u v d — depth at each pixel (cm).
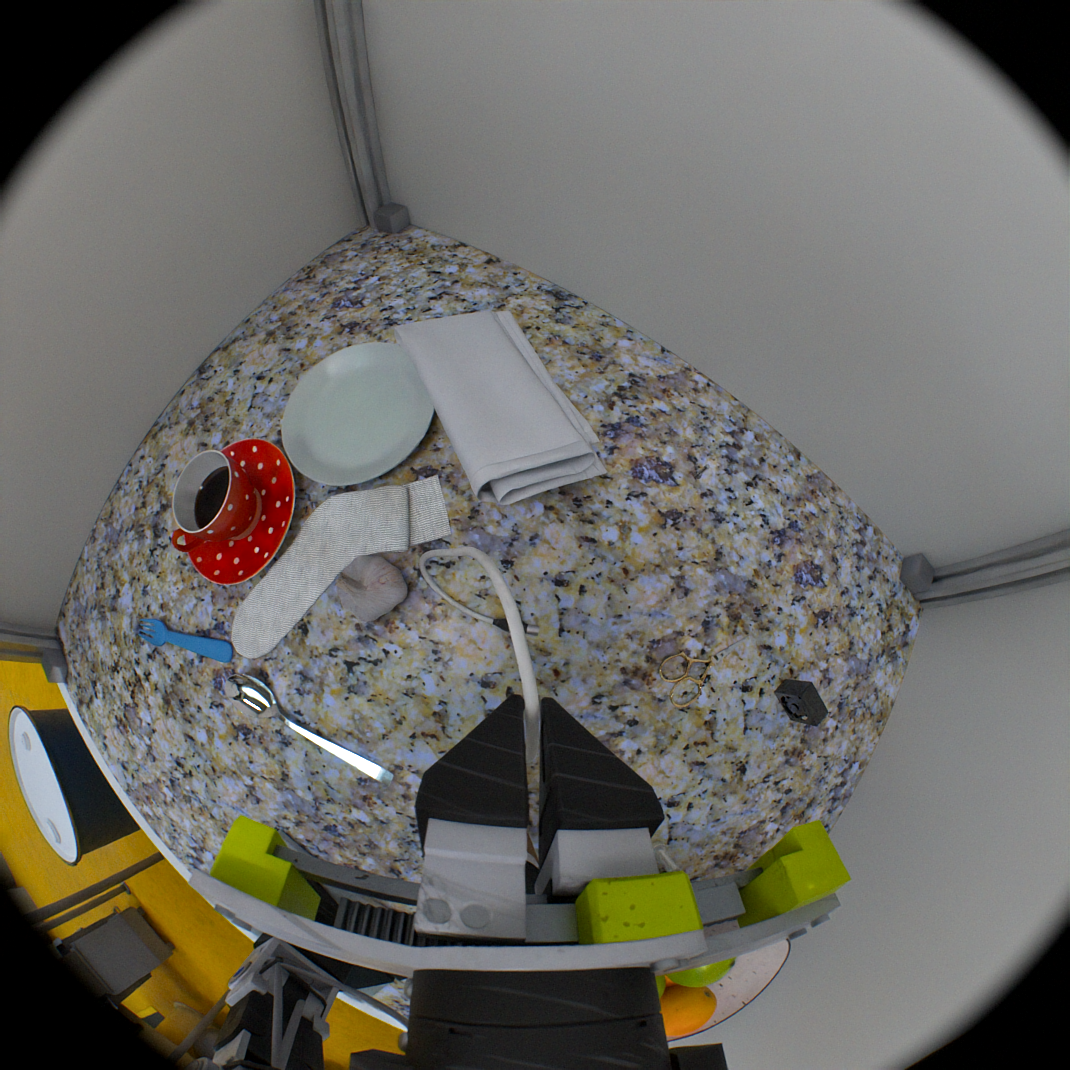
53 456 20.1
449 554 22.1
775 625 36.8
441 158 32.6
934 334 19.4
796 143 15.0
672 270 33.4
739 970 20.2
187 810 24.8
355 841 27.7
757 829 31.2
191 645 29.2
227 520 27.6
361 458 36.0
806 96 10.9
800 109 12.2
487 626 34.2
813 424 37.7
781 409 39.4
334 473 34.7
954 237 11.8
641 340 43.4
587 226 34.0
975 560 30.0
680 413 41.4
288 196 31.3
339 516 34.8
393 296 42.1
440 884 6.1
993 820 12.4
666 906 5.4
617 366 42.1
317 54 15.0
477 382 32.5
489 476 27.2
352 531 34.5
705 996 16.5
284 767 28.7
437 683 32.6
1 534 13.6
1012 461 19.4
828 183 16.3
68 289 12.4
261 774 28.0
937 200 10.7
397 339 36.6
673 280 34.4
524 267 44.5
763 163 18.2
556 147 26.3
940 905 11.0
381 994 21.5
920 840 19.1
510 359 34.1
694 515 38.6
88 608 28.0
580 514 37.5
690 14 8.5
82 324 16.8
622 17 10.7
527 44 15.6
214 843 24.4
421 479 36.6
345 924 5.8
